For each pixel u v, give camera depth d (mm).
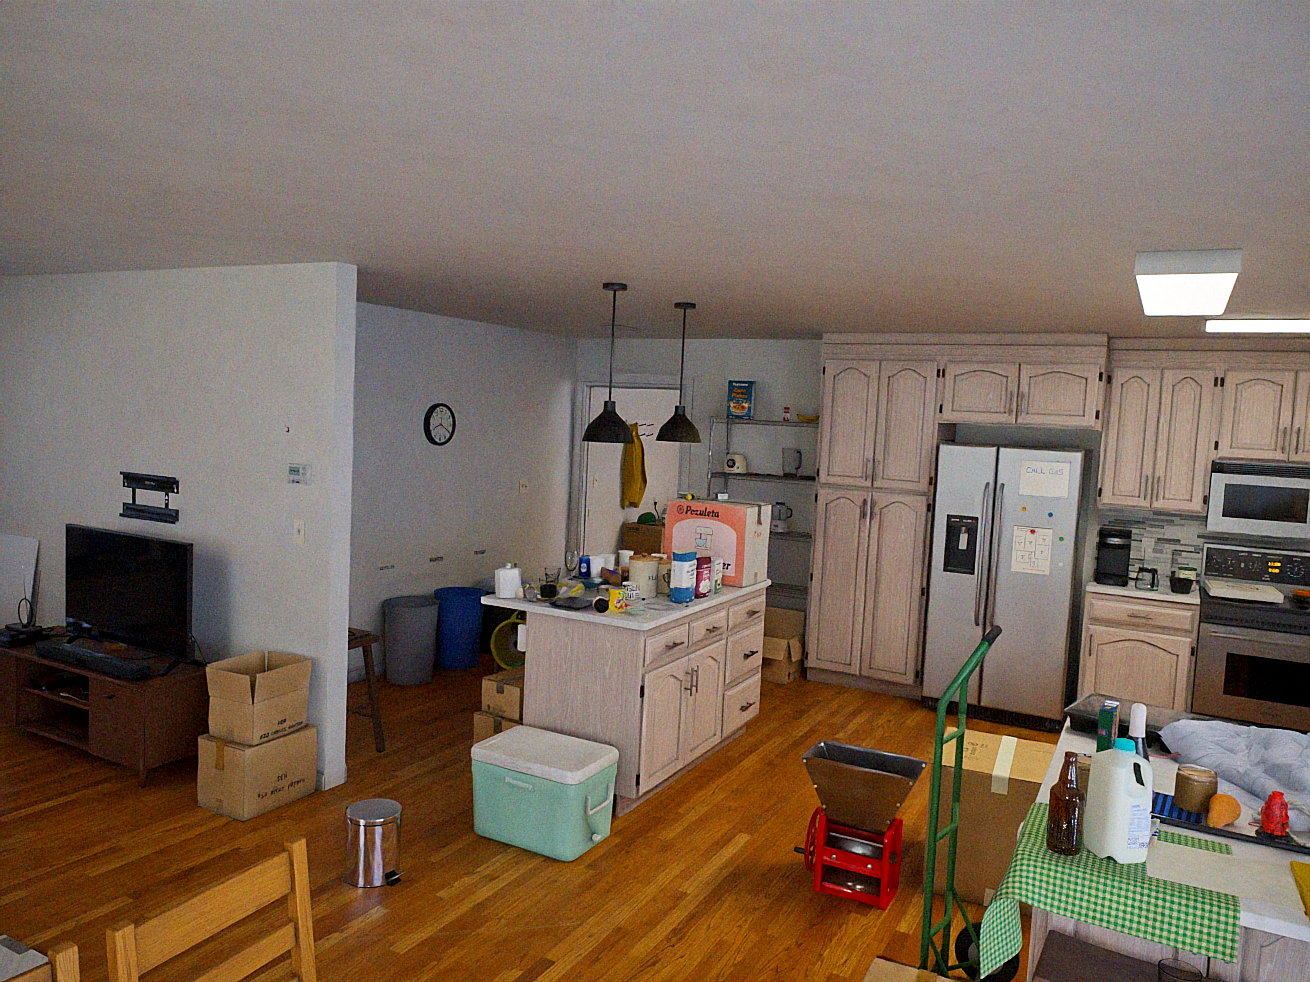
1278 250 3080
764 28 1523
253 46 1708
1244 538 6015
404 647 6229
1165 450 5906
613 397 8896
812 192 2599
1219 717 5534
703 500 5454
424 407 6675
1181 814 2366
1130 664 5789
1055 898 2028
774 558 7517
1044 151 2117
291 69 1819
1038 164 2222
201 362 4808
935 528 6109
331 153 2428
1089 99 1775
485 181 2652
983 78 1694
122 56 1792
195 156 2526
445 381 6845
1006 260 3496
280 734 4307
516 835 4018
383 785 4618
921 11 1433
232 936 3272
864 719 6007
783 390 7421
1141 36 1485
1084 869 2044
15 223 3721
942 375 6254
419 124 2138
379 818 3638
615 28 1551
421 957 3201
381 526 6400
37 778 4506
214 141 2366
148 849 3863
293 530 4550
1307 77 1618
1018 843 2162
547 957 3236
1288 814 2312
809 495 7359
